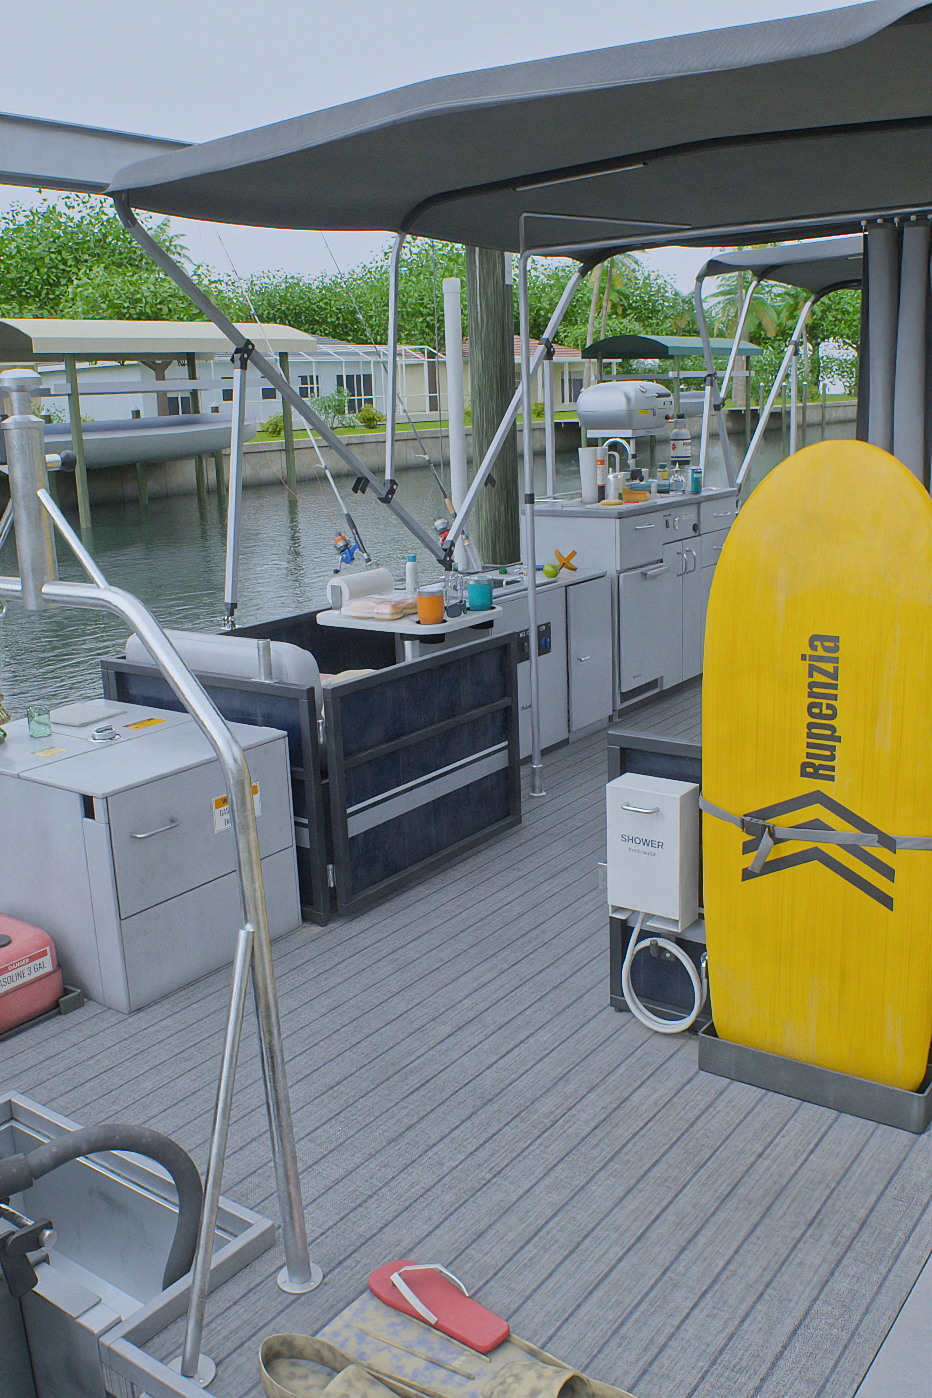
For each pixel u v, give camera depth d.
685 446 6.110
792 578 2.268
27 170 3.725
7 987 2.791
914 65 2.483
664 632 5.482
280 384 4.137
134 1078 2.623
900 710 2.187
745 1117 2.395
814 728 2.286
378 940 3.262
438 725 3.606
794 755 2.322
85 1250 2.404
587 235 5.022
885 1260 1.973
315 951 3.210
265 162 3.348
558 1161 2.283
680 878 2.551
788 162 3.922
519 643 4.633
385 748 3.419
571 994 2.926
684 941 2.707
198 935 3.059
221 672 3.457
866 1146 2.281
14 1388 1.933
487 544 5.971
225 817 3.089
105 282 45.934
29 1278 1.833
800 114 3.021
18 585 2.021
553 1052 2.669
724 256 6.286
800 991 2.412
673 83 2.670
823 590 2.236
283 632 4.263
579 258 5.537
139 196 3.543
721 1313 1.877
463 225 4.723
